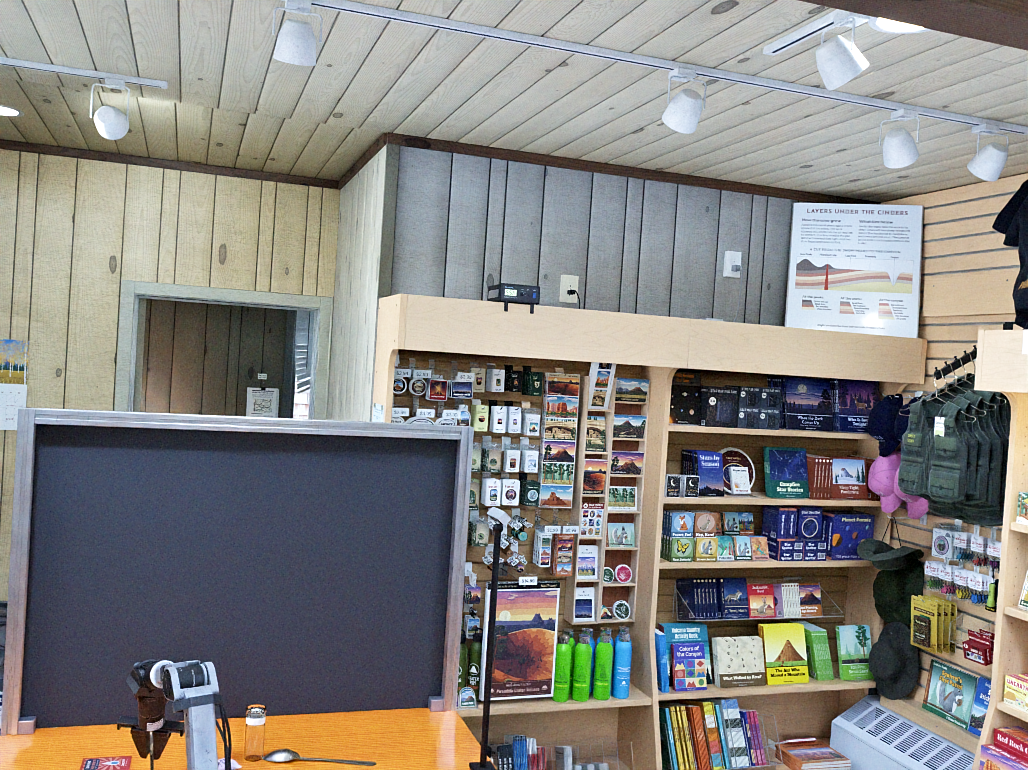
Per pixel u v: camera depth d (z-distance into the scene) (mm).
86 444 2620
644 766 4025
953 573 4008
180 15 2649
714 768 4035
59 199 4607
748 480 4311
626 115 3384
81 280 4652
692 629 4217
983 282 4003
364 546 2871
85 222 4648
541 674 3856
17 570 2550
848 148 3651
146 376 7026
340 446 2838
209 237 4837
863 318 4363
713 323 3924
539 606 3841
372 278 4013
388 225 3878
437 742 2688
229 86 3340
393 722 2815
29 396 4597
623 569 4197
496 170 4035
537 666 3849
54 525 2602
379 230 3922
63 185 4610
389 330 3654
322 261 5025
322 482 2825
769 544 4329
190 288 4802
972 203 4110
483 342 3606
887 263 4375
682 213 4328
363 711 2886
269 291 4944
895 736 4163
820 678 4331
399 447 2894
